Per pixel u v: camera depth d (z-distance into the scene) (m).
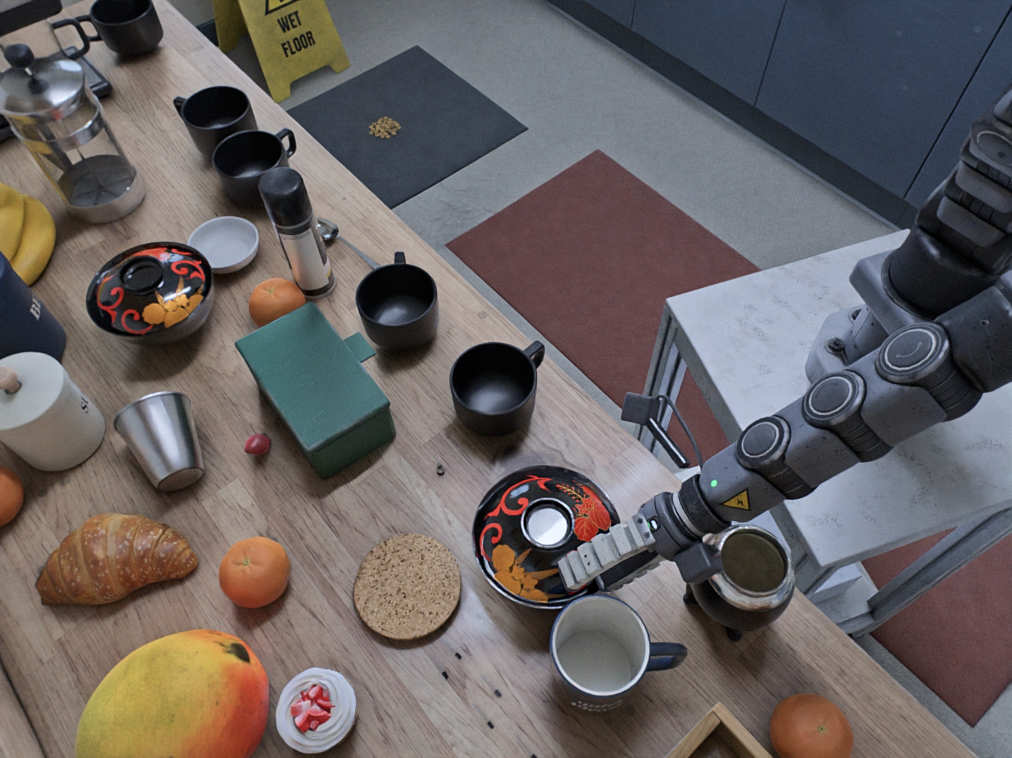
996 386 0.479
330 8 2.800
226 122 1.082
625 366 1.943
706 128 2.427
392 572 0.727
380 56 2.646
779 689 0.684
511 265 2.127
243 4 2.313
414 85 2.552
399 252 0.888
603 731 0.667
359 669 0.698
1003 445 0.943
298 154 1.065
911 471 0.926
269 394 0.771
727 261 2.125
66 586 0.703
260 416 0.841
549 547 0.661
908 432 0.508
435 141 2.404
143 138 1.087
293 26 2.433
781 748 0.628
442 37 2.699
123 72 1.167
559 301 2.057
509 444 0.819
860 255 1.110
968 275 0.764
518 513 0.690
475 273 2.120
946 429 0.956
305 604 0.730
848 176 2.208
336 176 1.041
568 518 0.684
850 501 0.907
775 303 1.065
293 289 0.879
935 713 1.506
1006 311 0.460
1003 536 1.116
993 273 0.758
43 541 0.768
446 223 2.223
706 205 2.248
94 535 0.712
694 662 0.697
